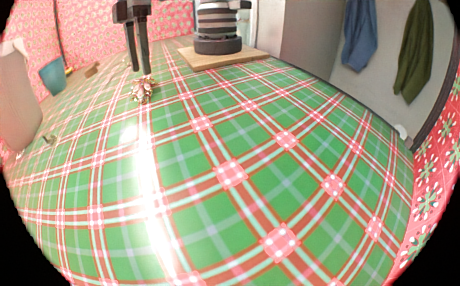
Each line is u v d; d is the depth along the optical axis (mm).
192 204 99
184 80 299
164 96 245
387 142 127
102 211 68
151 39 921
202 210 95
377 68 565
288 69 362
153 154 140
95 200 73
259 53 430
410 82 296
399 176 70
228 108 215
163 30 937
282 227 79
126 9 149
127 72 374
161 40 918
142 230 69
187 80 299
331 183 105
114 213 72
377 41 499
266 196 106
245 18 4258
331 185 103
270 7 435
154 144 153
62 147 108
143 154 138
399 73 377
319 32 571
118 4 132
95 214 61
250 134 171
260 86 275
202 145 156
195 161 138
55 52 360
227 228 82
